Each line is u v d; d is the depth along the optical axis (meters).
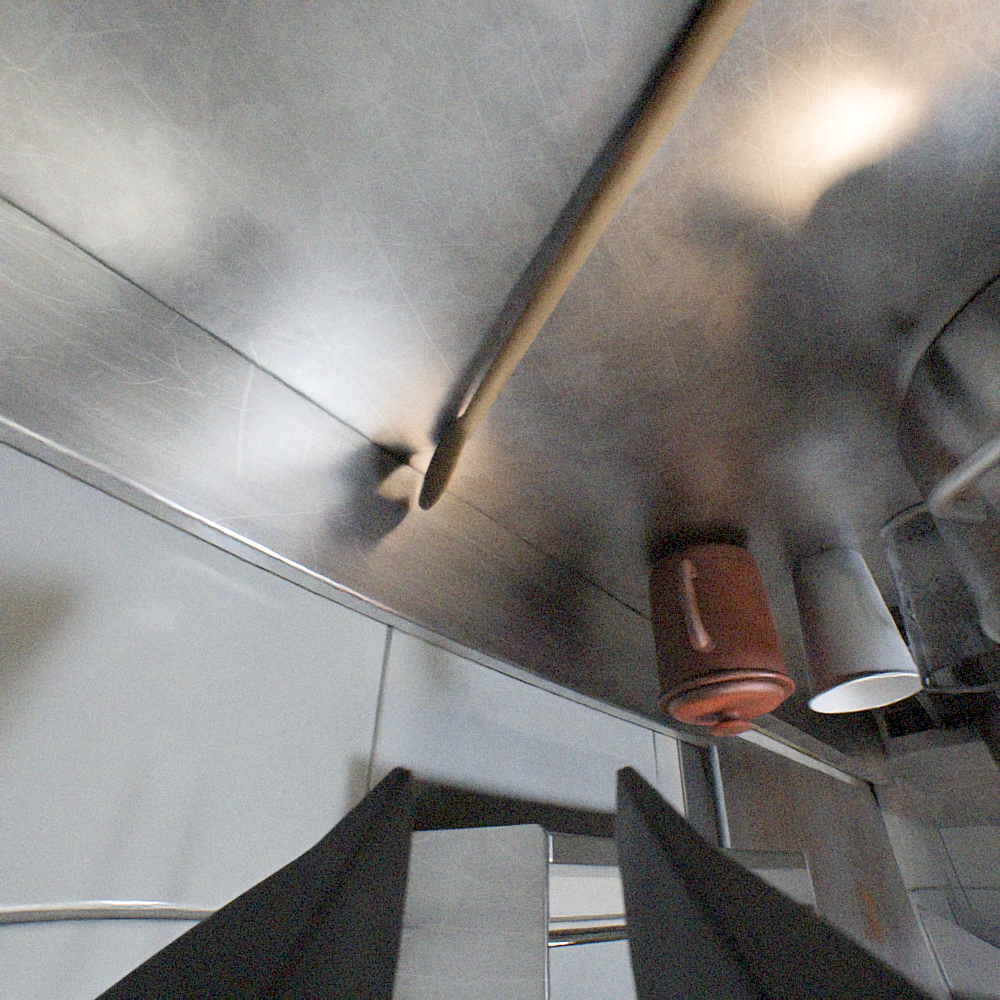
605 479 0.364
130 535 0.230
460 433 0.292
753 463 0.348
